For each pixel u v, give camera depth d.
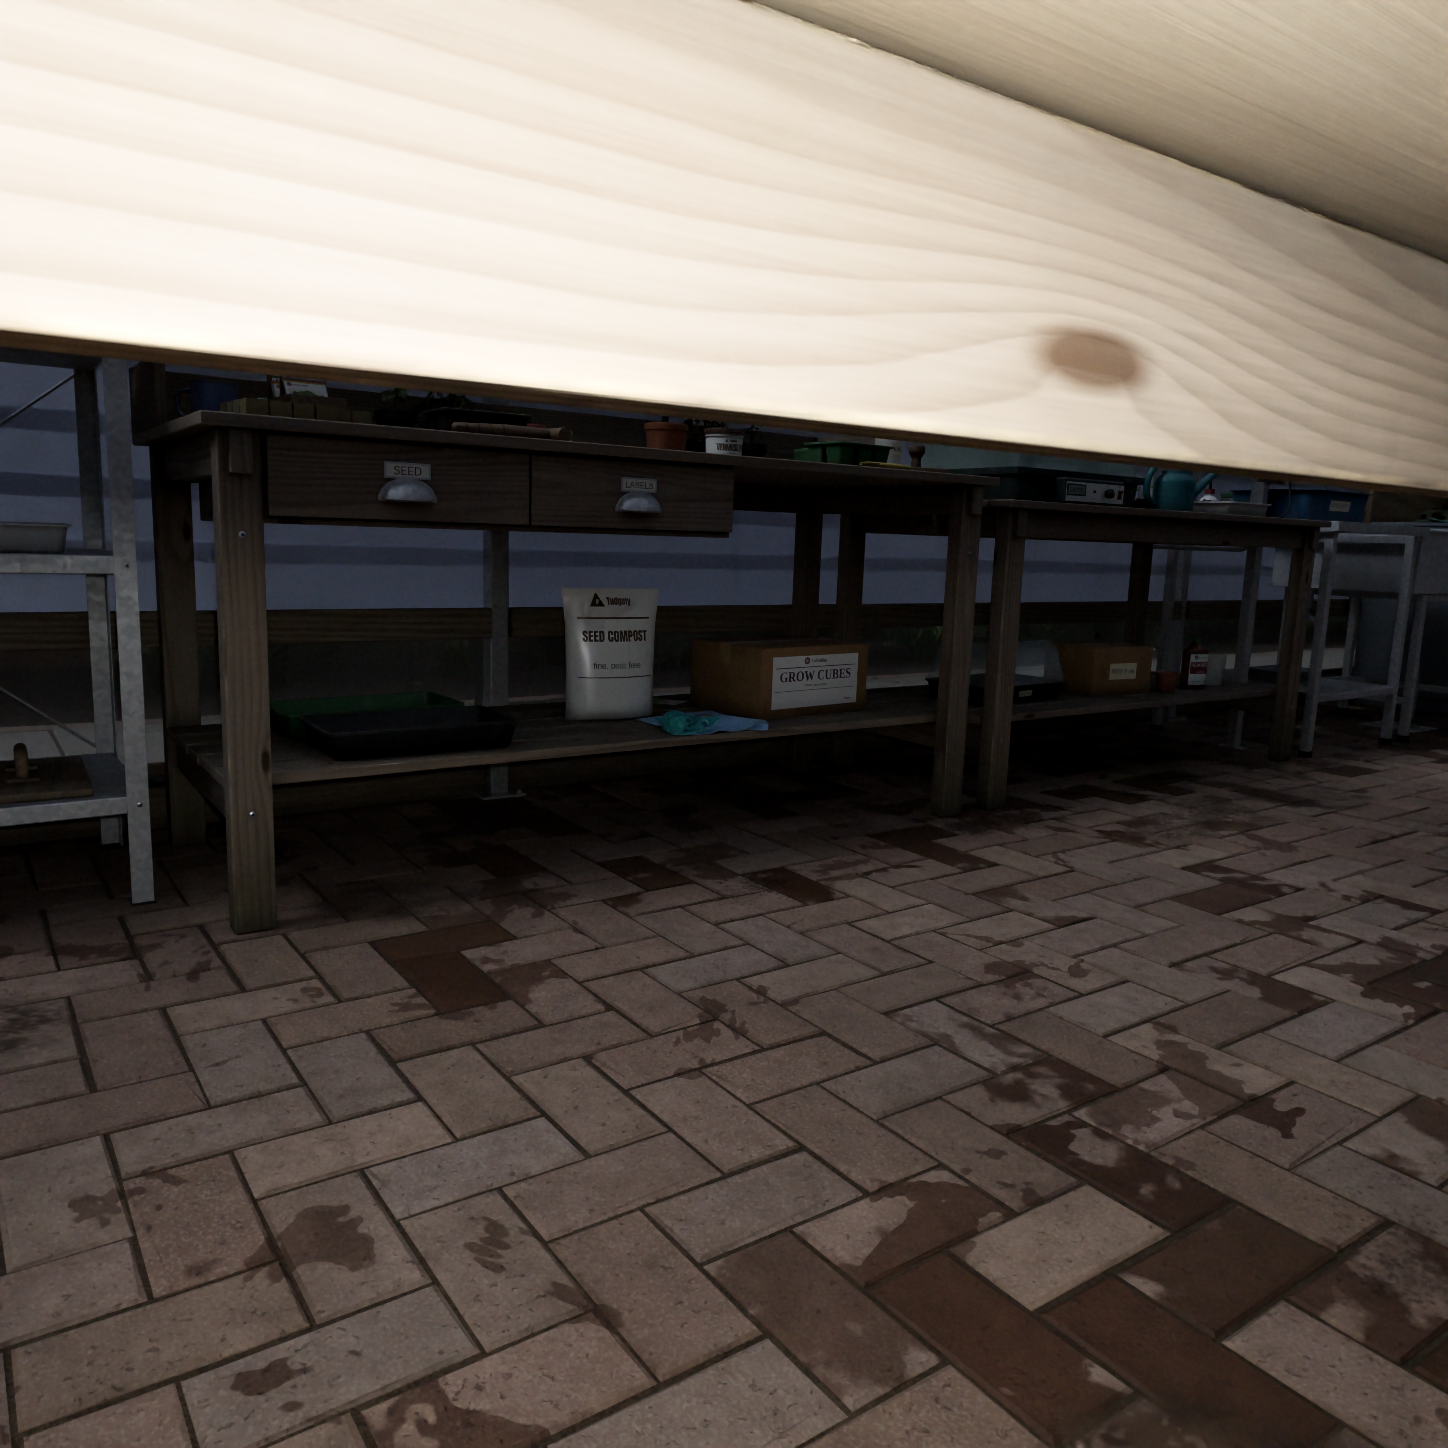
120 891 2.067
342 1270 1.039
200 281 0.148
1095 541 3.959
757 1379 0.921
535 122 0.171
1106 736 4.131
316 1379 0.905
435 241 0.165
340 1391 0.893
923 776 3.320
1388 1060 1.542
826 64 0.200
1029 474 2.934
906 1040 1.556
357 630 2.620
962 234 0.225
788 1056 1.499
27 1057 1.425
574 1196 1.166
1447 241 0.327
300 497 1.807
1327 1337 0.993
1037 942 1.963
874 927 2.012
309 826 2.553
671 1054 1.491
